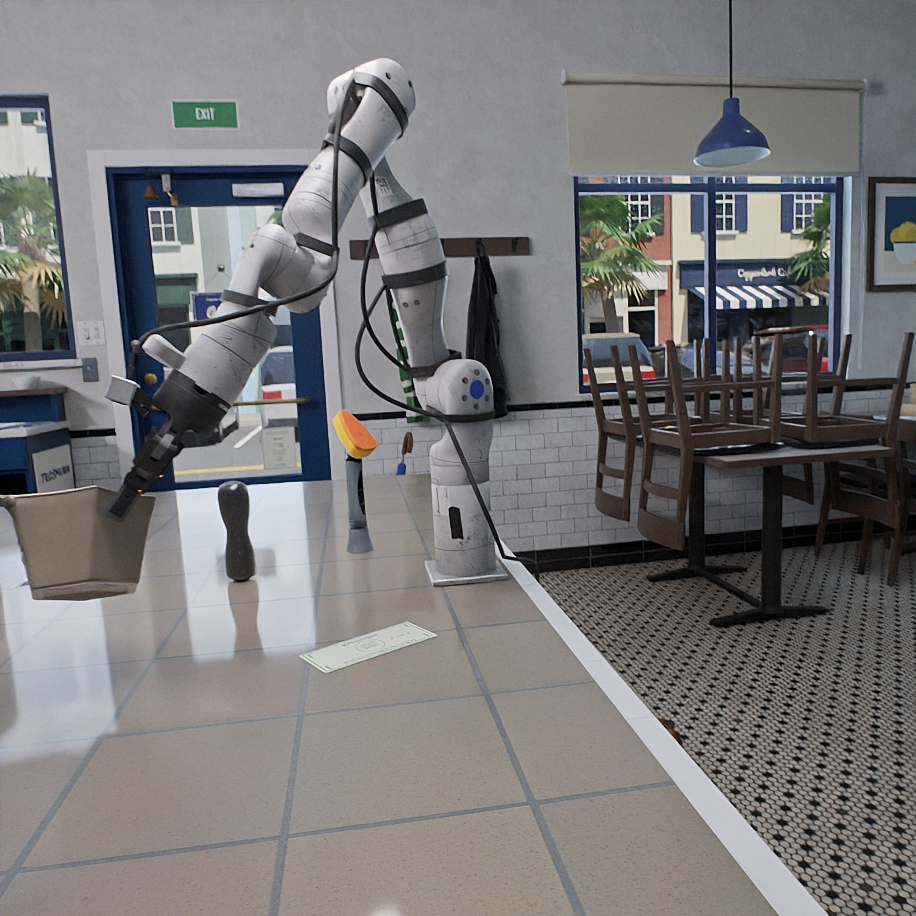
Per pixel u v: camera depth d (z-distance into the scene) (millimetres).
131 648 888
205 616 995
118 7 3162
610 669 774
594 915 428
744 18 3652
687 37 3615
